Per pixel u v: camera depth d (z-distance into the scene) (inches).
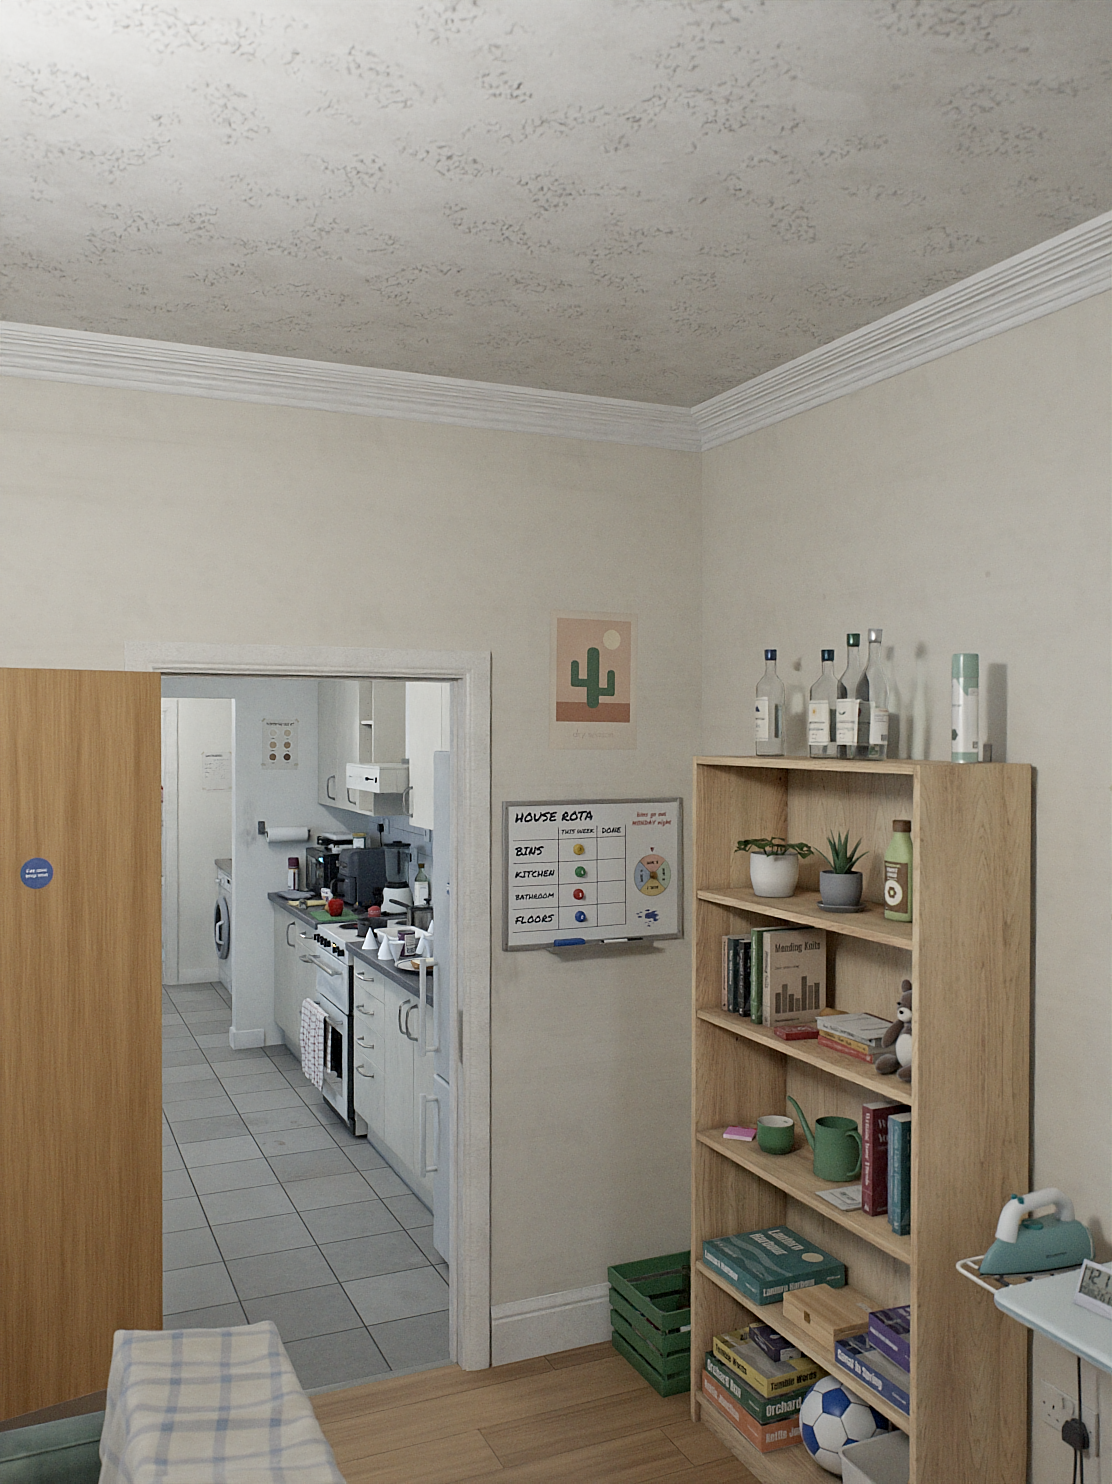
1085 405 97.62
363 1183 197.65
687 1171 152.03
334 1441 126.03
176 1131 223.03
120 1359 83.44
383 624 135.09
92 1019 119.61
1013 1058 101.42
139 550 124.47
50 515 120.99
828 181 85.70
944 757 112.52
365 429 133.97
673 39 68.10
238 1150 213.03
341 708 266.07
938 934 97.97
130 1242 122.05
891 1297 117.94
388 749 244.14
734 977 127.11
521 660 141.94
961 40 68.15
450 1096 142.20
